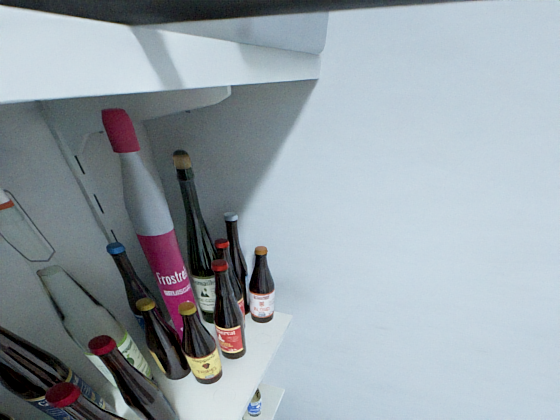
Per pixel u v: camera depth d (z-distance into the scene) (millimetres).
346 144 368
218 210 511
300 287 585
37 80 86
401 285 500
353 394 836
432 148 341
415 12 269
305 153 392
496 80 283
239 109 379
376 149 361
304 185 426
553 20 246
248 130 395
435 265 451
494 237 391
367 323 598
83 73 97
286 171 419
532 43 259
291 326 693
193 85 146
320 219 458
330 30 296
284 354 799
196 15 98
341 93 331
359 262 493
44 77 87
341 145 371
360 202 417
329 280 546
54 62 88
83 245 404
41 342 389
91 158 377
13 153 298
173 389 505
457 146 332
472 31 266
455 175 353
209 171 460
